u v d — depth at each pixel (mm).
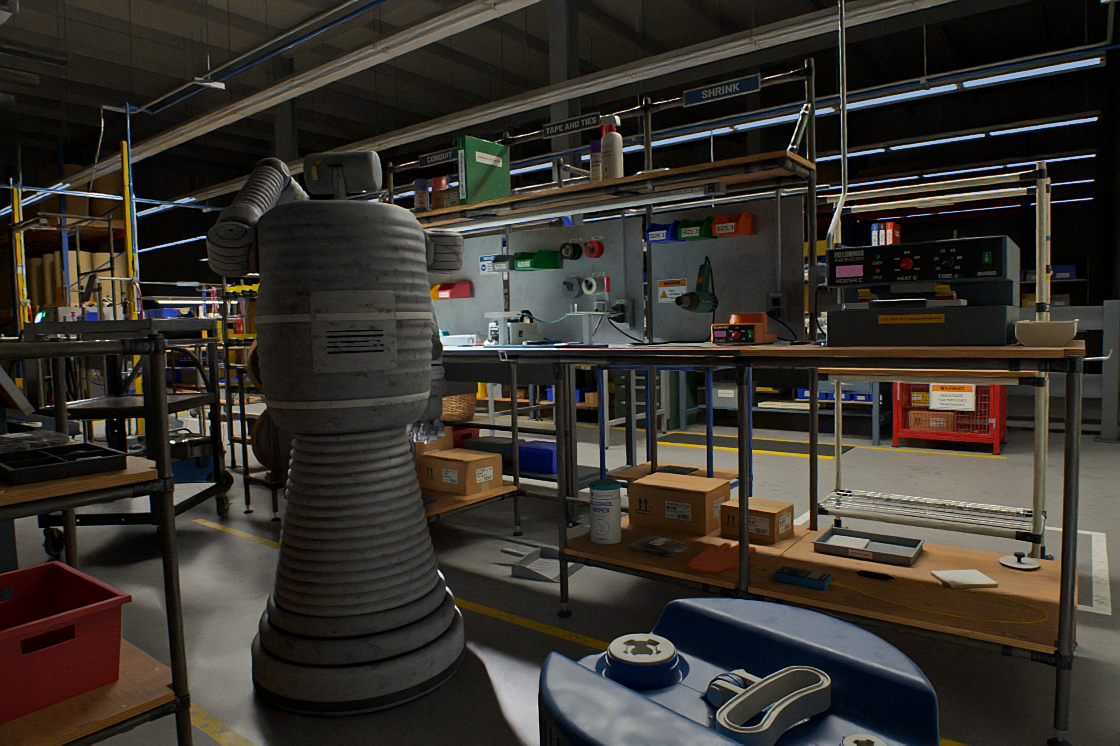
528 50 12883
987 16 11652
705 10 11035
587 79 6758
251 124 16862
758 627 725
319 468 1857
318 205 1785
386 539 1877
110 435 3651
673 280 2717
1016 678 1848
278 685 1790
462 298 3395
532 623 2321
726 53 6068
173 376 6271
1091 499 3605
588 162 21194
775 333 2332
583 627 2281
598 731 546
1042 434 2427
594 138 18869
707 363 1999
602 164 2689
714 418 6871
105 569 2934
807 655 673
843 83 2452
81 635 1360
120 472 1332
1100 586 2445
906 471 4435
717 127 8499
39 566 1609
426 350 1960
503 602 2508
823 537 2312
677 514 2489
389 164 3702
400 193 11928
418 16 11312
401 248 1866
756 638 716
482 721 1741
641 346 2324
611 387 8704
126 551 3181
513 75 14026
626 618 2342
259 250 1835
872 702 615
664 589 2590
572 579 2720
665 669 696
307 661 1782
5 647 1252
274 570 2896
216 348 3689
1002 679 1847
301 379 1781
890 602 1806
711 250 2614
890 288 2008
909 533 3157
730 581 1998
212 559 3051
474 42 12442
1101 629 2109
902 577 1978
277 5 10719
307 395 1789
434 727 1718
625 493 4088
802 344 2159
